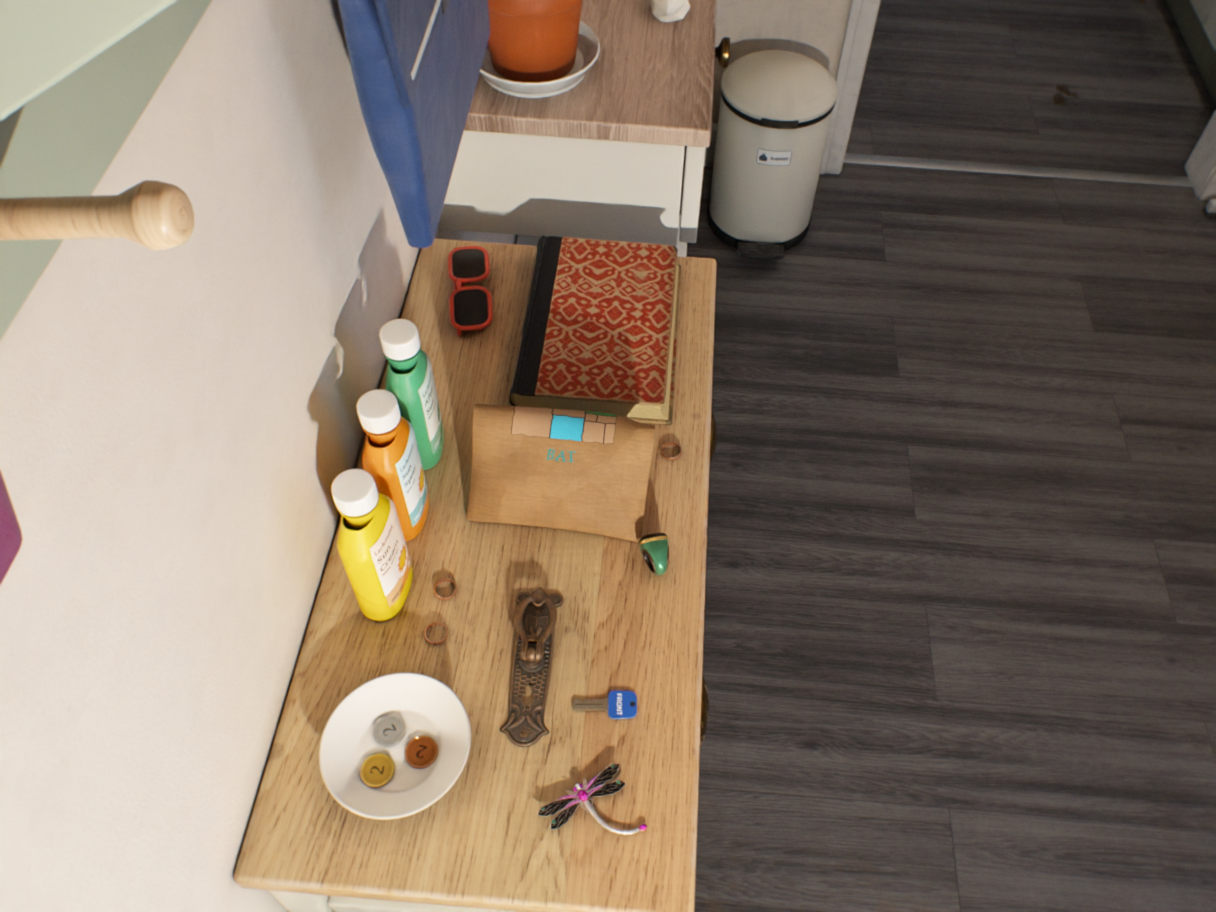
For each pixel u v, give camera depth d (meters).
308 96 0.739
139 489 0.538
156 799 0.584
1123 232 2.456
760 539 1.890
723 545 1.879
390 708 0.765
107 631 0.517
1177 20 3.046
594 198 1.124
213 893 0.675
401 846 0.713
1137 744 1.669
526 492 0.856
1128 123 2.731
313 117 0.752
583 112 1.047
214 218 0.602
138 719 0.556
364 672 0.792
